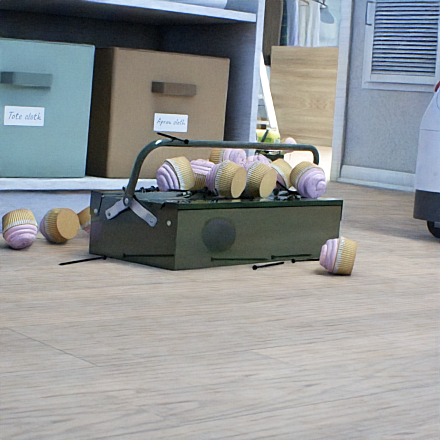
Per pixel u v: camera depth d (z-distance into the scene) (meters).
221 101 2.307
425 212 2.361
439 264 1.991
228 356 1.123
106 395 0.939
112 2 2.046
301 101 9.932
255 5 2.277
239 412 0.916
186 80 2.237
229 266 1.770
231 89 2.354
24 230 1.779
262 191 1.884
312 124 9.841
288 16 10.448
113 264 1.704
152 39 2.537
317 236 1.938
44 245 1.871
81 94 2.084
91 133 2.191
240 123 2.338
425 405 0.978
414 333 1.314
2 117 1.985
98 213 1.779
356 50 4.251
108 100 2.138
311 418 0.913
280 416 0.913
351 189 3.957
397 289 1.653
